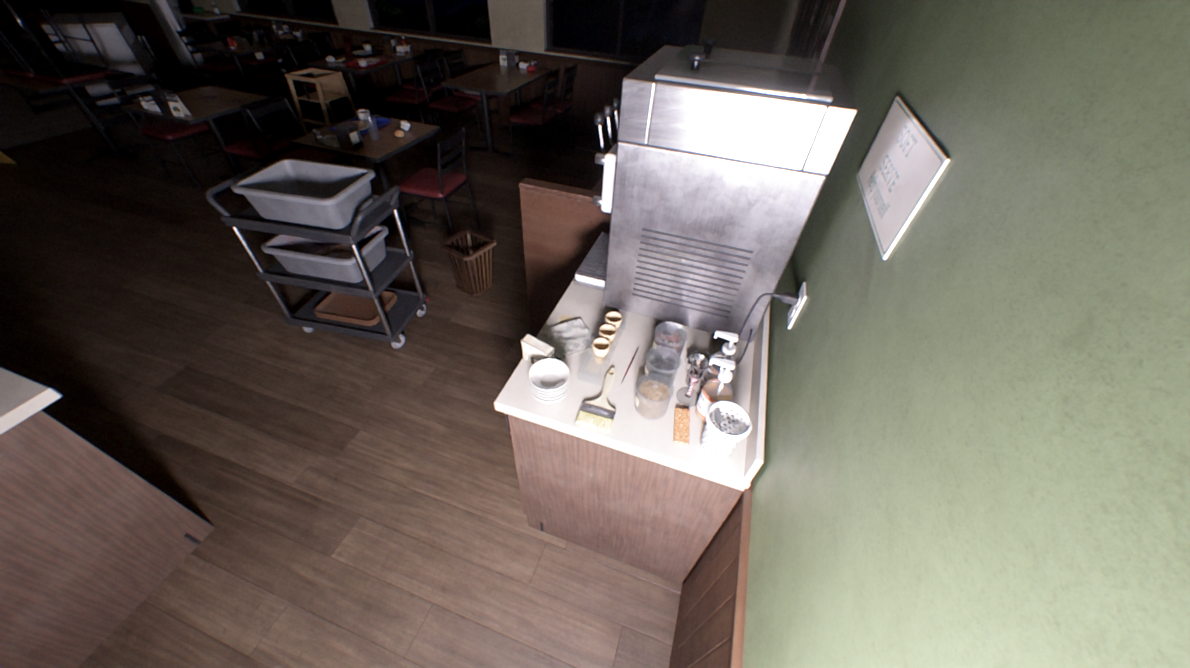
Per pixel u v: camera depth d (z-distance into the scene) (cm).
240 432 210.7
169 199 378.5
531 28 482.3
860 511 54.3
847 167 101.9
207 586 161.8
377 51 524.2
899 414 51.5
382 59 495.8
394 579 166.4
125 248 320.7
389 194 206.5
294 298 287.4
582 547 178.5
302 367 243.3
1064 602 27.2
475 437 214.9
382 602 160.6
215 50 495.2
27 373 231.1
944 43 67.3
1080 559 26.9
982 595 33.3
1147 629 22.7
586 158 495.1
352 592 162.5
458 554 174.2
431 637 153.4
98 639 146.5
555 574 170.4
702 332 147.5
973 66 56.5
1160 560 23.0
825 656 53.2
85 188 386.1
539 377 121.0
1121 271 29.4
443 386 238.0
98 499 135.9
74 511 130.9
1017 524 32.0
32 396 115.6
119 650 146.6
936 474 42.2
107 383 228.7
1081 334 31.0
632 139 105.8
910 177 65.2
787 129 93.3
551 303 232.8
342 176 216.2
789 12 400.7
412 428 217.0
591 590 166.9
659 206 115.1
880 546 48.1
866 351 65.0
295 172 219.8
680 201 112.3
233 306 278.6
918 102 71.1
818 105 88.6
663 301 136.1
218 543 173.0
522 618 158.9
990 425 37.1
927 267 54.3
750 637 80.8
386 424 218.1
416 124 337.0
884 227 69.7
